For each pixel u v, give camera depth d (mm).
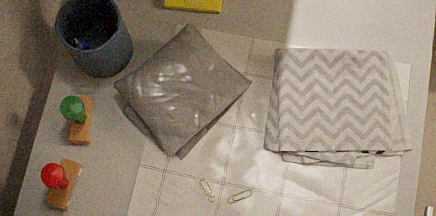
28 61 862
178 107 834
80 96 859
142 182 833
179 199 825
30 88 884
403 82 883
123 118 866
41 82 921
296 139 841
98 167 841
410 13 922
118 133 858
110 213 819
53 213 819
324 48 902
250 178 835
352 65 872
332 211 819
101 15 845
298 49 876
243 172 838
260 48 901
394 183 832
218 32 910
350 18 919
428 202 1712
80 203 824
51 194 811
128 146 852
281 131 842
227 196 827
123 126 862
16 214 817
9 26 785
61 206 805
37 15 866
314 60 874
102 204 824
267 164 842
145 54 899
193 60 853
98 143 853
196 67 852
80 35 900
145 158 845
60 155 847
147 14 922
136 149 850
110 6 845
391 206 821
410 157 846
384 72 878
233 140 854
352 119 851
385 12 923
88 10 866
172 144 830
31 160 844
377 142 842
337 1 929
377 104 860
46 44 916
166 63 846
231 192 829
